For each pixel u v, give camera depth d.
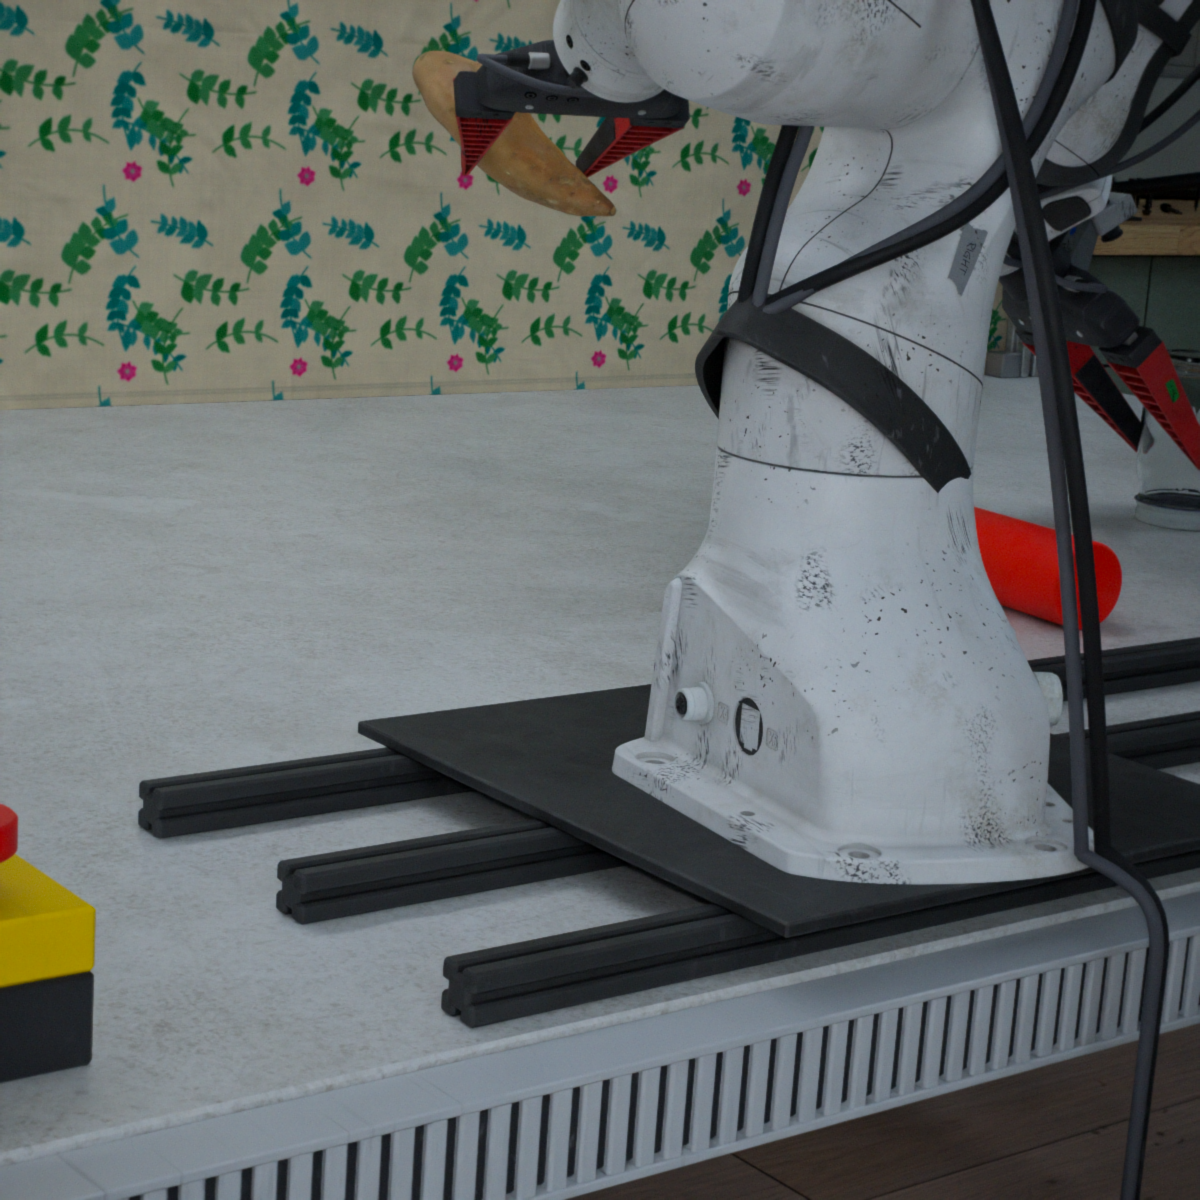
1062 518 0.915
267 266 2.214
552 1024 0.867
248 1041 0.835
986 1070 0.963
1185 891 1.063
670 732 1.084
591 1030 0.873
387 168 2.268
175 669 1.302
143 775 1.117
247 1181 0.764
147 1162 0.749
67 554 1.557
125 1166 0.745
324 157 2.226
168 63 2.116
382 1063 0.824
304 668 1.321
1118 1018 1.010
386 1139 0.793
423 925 0.954
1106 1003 1.000
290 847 1.034
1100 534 1.866
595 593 1.549
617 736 1.134
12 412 2.082
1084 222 1.842
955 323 1.023
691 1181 2.499
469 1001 0.858
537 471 1.972
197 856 1.015
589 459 2.045
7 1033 0.786
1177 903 1.049
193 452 1.951
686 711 1.050
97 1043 0.825
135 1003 0.860
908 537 1.028
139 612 1.420
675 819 1.018
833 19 0.946
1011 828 0.991
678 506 1.863
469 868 0.991
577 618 1.479
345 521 1.721
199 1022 0.848
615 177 2.426
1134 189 3.278
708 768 1.054
